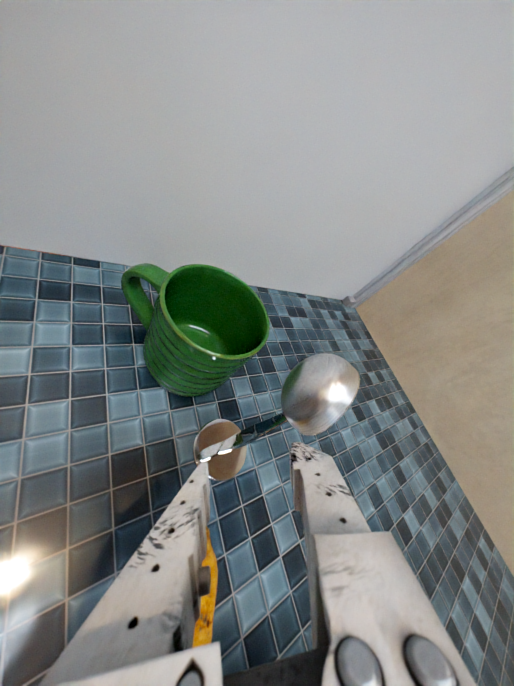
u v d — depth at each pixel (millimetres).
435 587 251
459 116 227
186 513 71
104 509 149
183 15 127
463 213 357
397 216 326
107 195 190
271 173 217
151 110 155
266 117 179
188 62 142
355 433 309
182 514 71
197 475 89
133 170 181
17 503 132
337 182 248
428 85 195
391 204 302
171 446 187
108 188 186
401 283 647
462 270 542
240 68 151
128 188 191
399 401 412
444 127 232
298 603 178
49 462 147
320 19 144
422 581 246
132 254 245
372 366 426
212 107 164
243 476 205
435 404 586
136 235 228
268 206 247
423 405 607
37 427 152
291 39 147
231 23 135
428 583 249
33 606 118
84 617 124
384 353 686
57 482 144
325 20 145
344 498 72
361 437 312
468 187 320
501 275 491
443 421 573
